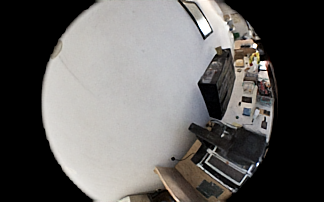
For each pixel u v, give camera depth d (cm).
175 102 53.8
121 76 33.6
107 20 21.1
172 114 54.7
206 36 56.3
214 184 34.6
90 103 28.3
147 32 33.6
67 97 21.1
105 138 34.5
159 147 55.9
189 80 56.8
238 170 22.7
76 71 21.6
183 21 42.6
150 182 64.6
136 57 34.9
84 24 15.1
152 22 32.9
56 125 17.4
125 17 24.9
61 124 19.6
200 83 59.1
